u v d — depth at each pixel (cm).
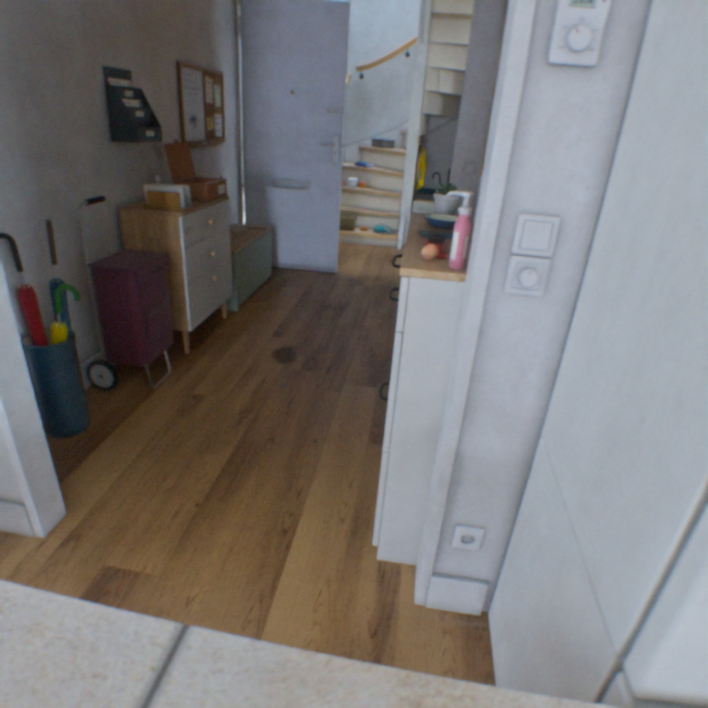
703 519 51.1
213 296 311.1
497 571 139.8
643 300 71.0
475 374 114.1
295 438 223.6
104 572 152.0
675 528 56.1
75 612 63.1
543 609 97.0
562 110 88.5
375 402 256.4
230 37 374.1
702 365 54.8
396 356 130.6
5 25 174.0
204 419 232.8
